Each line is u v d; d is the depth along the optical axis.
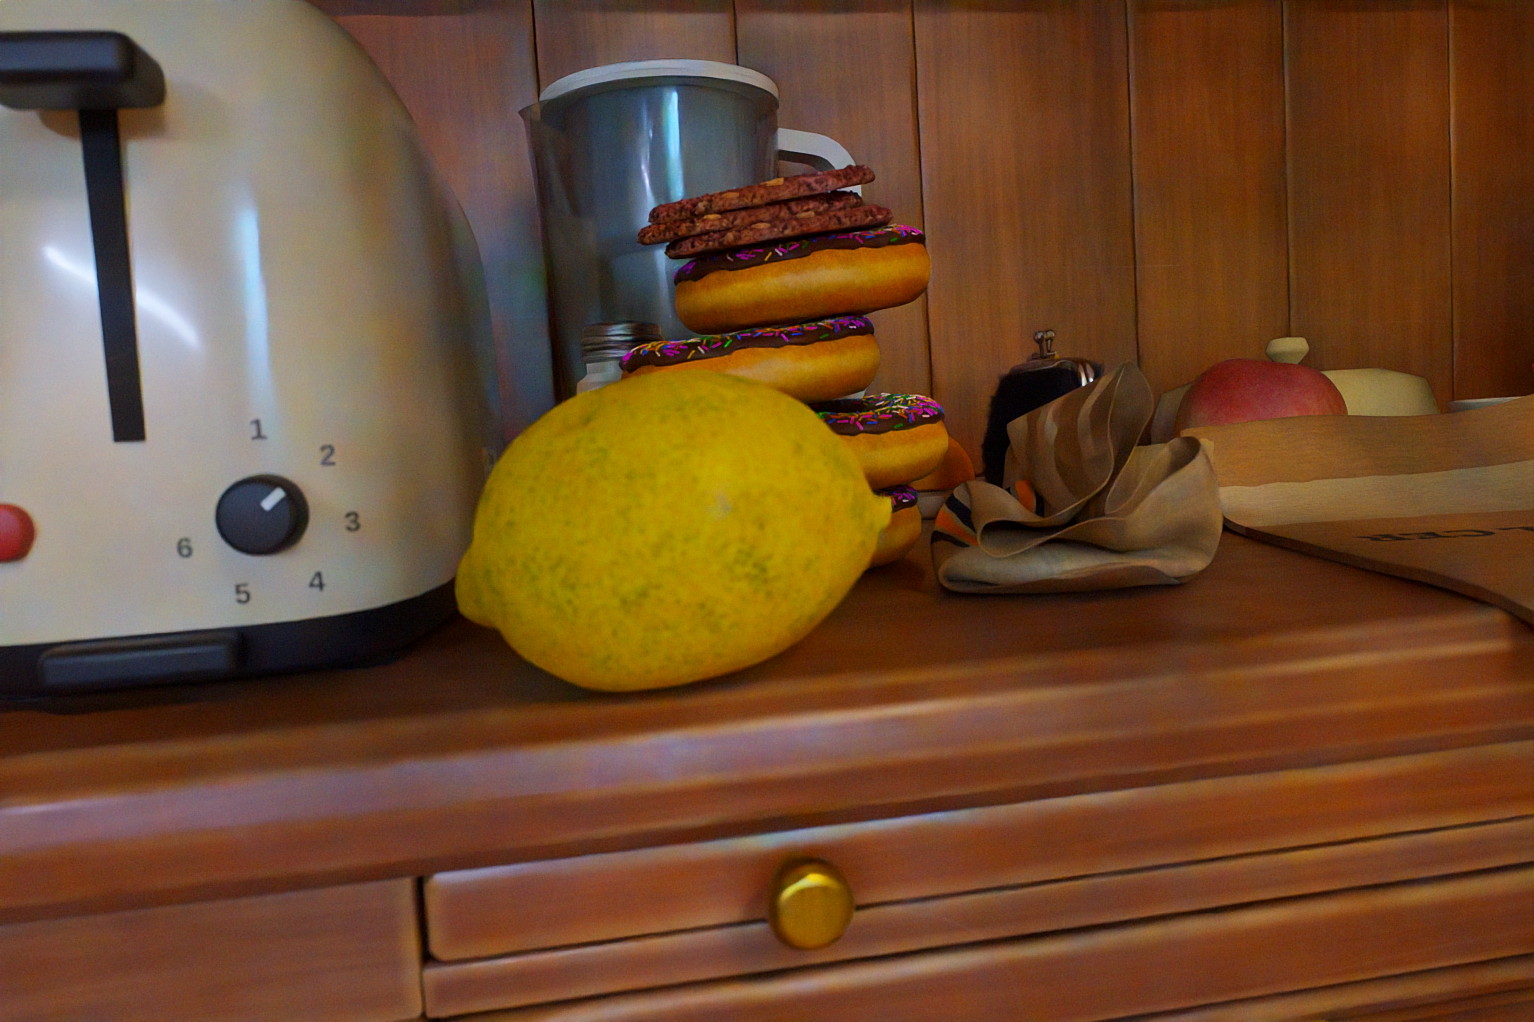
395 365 0.297
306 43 0.277
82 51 0.230
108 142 0.255
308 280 0.271
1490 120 0.795
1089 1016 0.277
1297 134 0.772
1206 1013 0.285
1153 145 0.755
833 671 0.261
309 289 0.271
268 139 0.267
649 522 0.217
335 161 0.279
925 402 0.415
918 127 0.730
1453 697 0.271
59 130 0.257
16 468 0.258
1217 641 0.270
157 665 0.255
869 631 0.305
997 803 0.261
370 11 0.669
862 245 0.396
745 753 0.244
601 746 0.239
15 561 0.259
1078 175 0.748
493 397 0.529
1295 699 0.265
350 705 0.257
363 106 0.295
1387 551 0.364
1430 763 0.286
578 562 0.220
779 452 0.225
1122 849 0.273
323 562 0.273
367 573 0.281
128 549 0.262
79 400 0.259
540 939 0.251
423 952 0.255
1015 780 0.256
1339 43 0.772
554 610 0.224
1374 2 0.775
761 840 0.259
